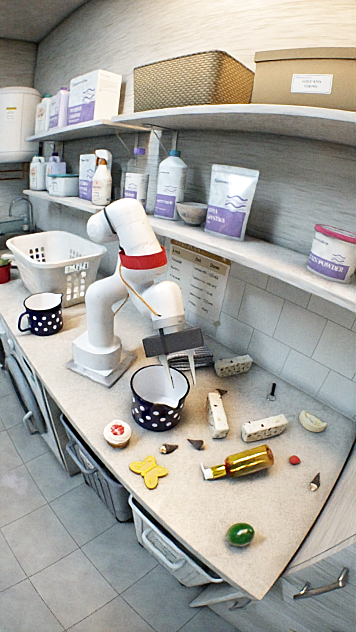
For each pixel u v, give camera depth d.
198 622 0.724
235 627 0.698
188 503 0.516
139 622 0.708
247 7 0.555
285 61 0.424
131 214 0.586
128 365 0.892
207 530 0.461
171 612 0.763
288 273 0.570
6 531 0.966
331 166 0.621
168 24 0.767
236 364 0.900
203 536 0.449
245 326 0.983
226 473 0.591
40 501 1.162
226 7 0.597
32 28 1.252
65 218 1.761
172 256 1.143
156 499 0.518
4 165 1.925
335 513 0.406
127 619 0.715
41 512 1.109
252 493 0.544
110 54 1.034
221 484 0.563
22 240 1.309
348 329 0.715
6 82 1.555
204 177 0.925
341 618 0.278
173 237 0.781
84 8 1.040
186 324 1.180
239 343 1.024
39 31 1.318
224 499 0.529
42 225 2.104
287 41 0.542
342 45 0.451
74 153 1.490
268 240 0.832
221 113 0.564
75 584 0.823
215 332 1.095
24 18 1.089
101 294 0.742
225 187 0.737
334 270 0.556
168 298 0.616
